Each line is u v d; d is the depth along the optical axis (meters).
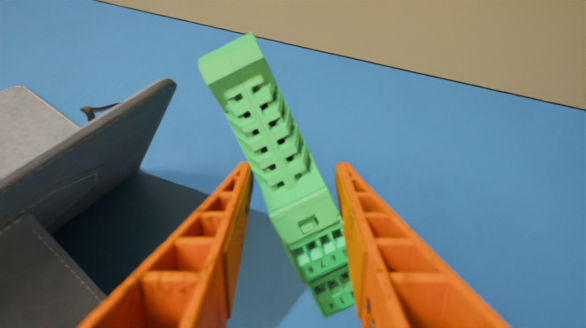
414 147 0.360
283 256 0.292
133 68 0.457
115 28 0.518
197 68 0.453
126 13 0.544
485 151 0.354
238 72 0.141
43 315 0.207
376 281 0.086
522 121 0.377
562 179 0.330
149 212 0.323
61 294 0.211
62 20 0.537
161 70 0.453
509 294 0.268
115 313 0.077
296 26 0.458
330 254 0.140
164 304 0.087
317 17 0.438
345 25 0.430
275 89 0.150
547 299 0.265
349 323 0.259
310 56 0.461
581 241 0.292
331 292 0.151
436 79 0.424
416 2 0.381
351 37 0.437
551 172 0.335
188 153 0.365
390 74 0.433
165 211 0.323
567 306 0.261
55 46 0.494
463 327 0.080
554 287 0.270
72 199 0.244
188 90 0.427
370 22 0.415
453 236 0.298
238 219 0.119
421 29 0.398
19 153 0.365
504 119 0.380
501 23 0.362
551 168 0.338
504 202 0.317
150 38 0.499
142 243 0.304
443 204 0.318
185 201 0.329
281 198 0.144
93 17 0.539
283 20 0.460
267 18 0.467
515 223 0.304
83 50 0.486
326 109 0.398
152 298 0.087
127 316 0.081
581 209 0.310
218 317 0.093
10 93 0.426
